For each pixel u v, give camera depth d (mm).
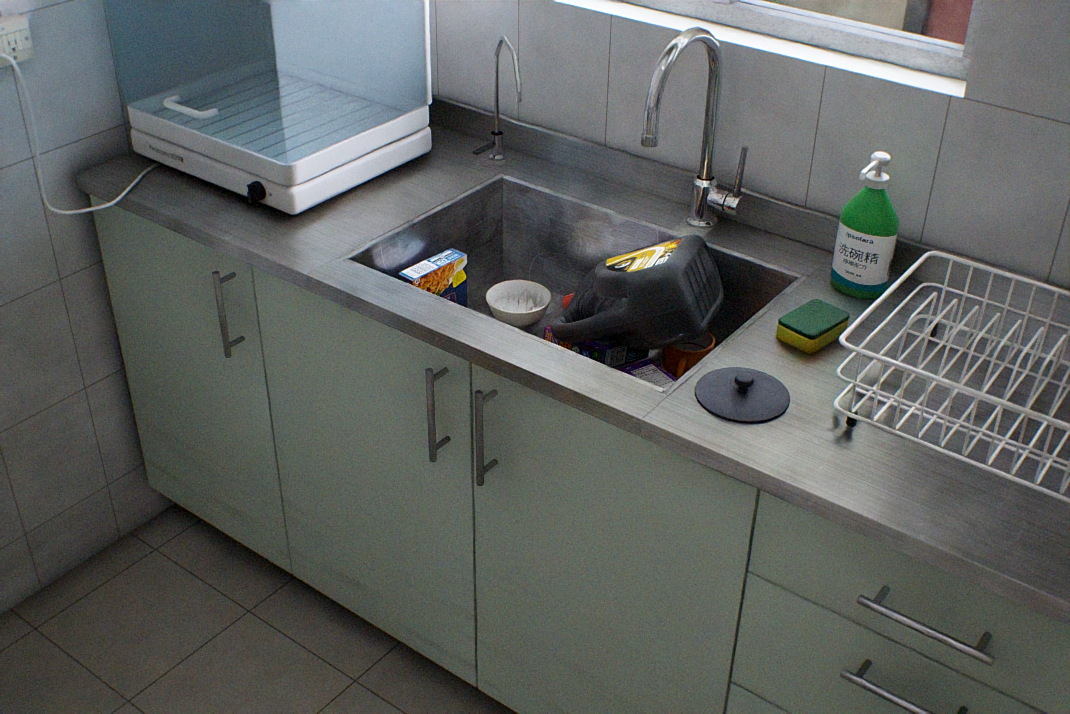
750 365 1675
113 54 2179
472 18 2230
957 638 1428
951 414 1583
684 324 1814
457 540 1974
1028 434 1547
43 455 2364
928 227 1854
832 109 1866
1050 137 1679
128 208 2113
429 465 1930
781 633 1607
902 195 1857
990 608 1380
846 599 1510
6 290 2168
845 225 1798
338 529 2190
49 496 2411
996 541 1372
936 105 1761
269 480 2266
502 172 2207
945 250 1846
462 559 1989
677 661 1765
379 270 1999
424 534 2025
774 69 1897
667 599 1719
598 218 2095
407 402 1892
